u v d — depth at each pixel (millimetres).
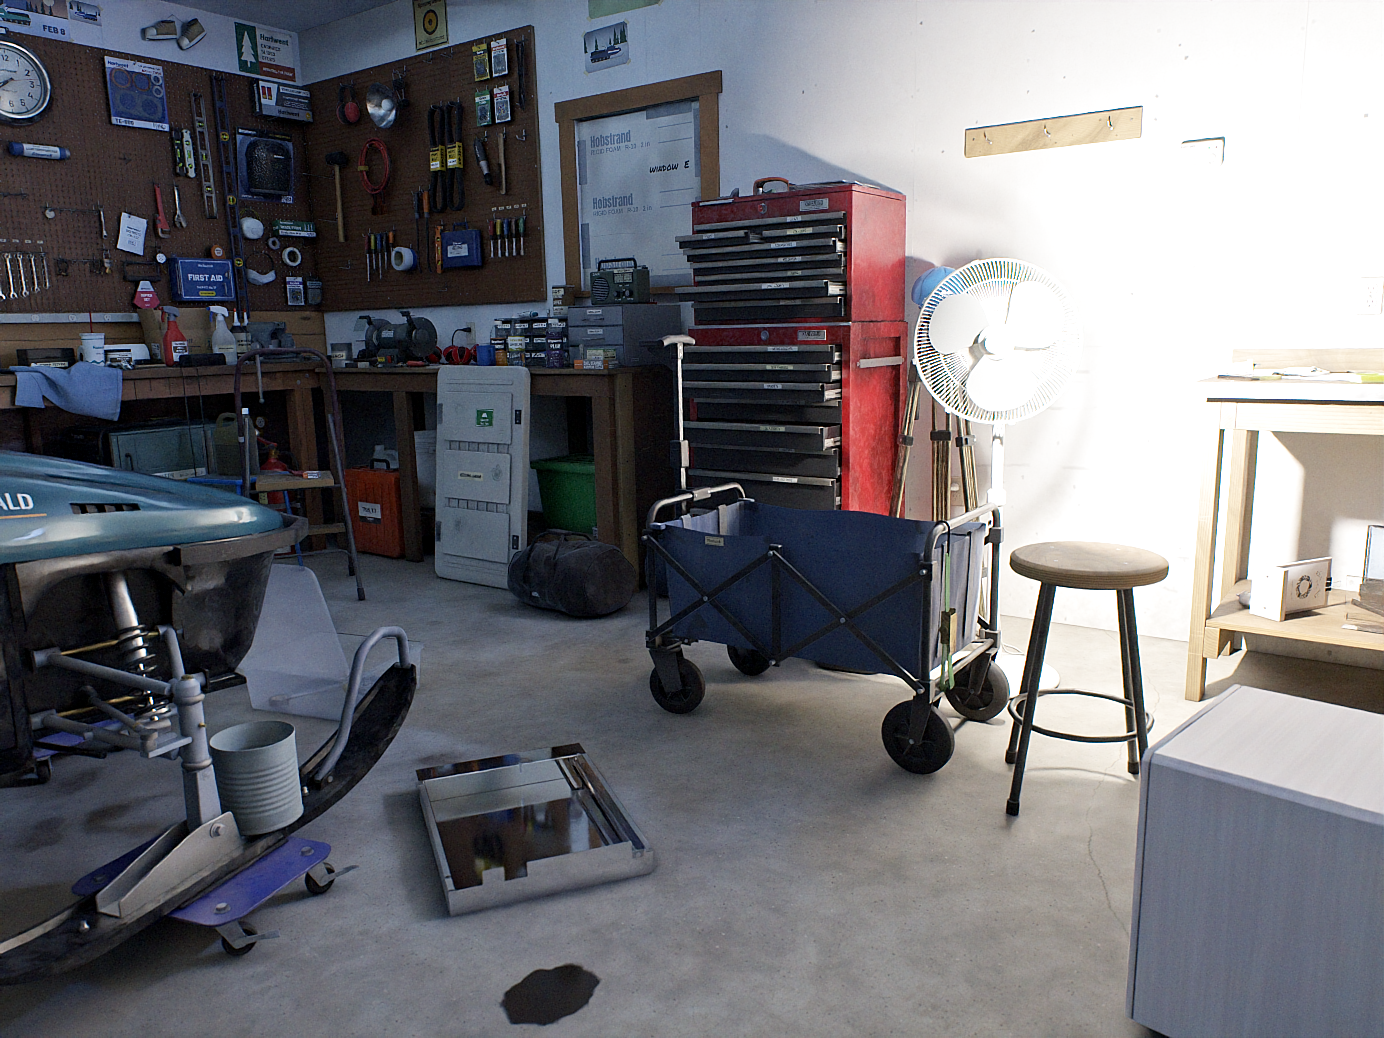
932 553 2334
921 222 3733
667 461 4341
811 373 3473
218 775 1980
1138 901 1515
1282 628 2758
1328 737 1511
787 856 2105
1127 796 2333
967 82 3552
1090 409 3495
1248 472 3243
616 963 1762
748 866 2070
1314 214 3024
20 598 1770
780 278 3597
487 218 4978
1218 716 1601
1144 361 3369
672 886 2002
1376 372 2745
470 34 4876
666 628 2784
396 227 5377
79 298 4837
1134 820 2221
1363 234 2962
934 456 3657
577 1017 1625
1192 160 3156
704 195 4238
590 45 4471
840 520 2958
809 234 3471
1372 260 2960
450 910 1912
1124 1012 1605
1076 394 3514
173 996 1697
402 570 4742
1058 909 1892
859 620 2499
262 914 1935
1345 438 3073
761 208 3578
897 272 3708
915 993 1664
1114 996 1644
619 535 4154
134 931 1706
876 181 3808
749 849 2137
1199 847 1437
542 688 3131
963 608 2637
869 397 3647
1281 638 3267
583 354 4074
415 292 5375
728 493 3795
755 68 4022
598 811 2321
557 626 3785
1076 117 3346
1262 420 2680
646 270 4186
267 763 1978
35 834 2269
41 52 4608
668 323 4311
